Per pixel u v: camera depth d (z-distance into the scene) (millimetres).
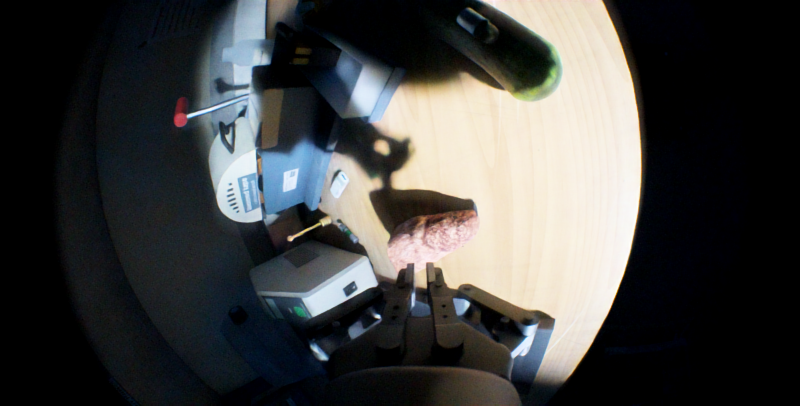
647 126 426
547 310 186
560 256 165
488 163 193
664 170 404
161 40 175
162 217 274
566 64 113
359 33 235
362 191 338
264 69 217
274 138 262
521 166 172
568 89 121
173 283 272
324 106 288
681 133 275
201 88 342
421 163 245
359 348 75
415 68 206
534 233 180
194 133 348
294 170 353
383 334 76
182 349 224
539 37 93
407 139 247
